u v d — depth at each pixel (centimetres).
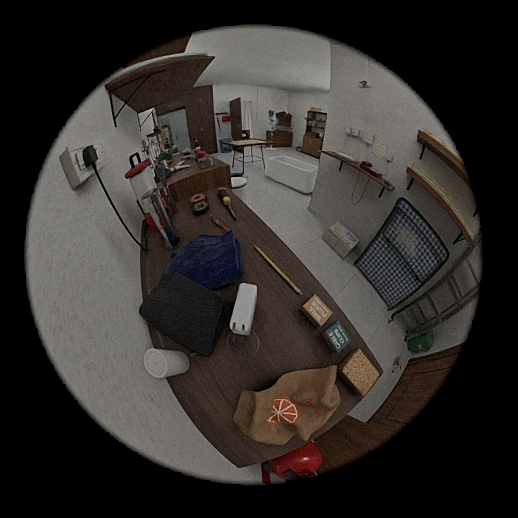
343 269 126.3
